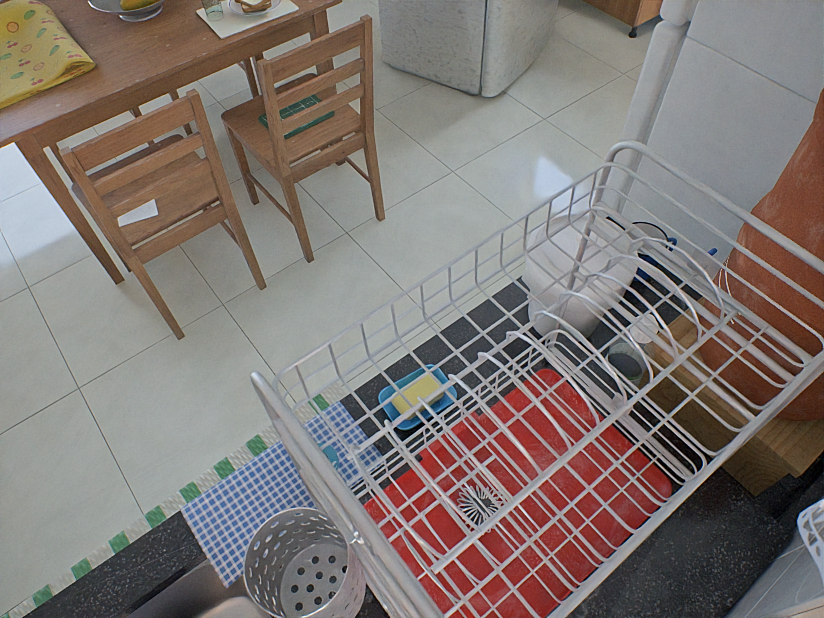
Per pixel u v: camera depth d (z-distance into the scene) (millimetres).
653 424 852
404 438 988
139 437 1970
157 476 1892
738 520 772
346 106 2217
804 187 629
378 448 980
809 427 841
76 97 1787
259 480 952
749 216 499
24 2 1998
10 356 2164
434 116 2877
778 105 979
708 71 1048
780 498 913
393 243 2422
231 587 997
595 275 549
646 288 1149
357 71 1903
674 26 1074
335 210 2537
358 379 2072
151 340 2187
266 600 508
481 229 2452
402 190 2594
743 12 945
